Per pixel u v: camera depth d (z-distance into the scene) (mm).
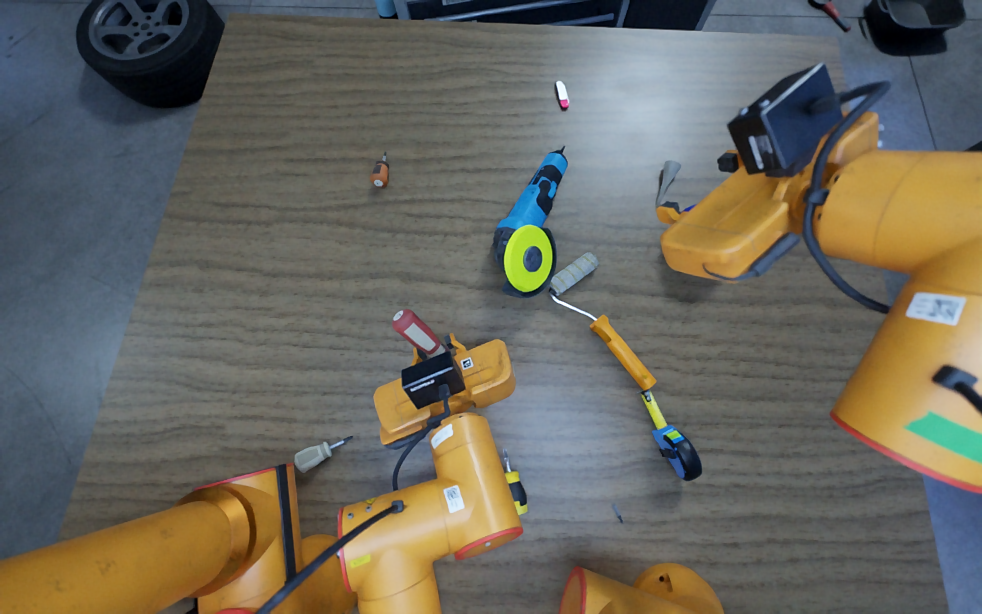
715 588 628
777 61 900
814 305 748
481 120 869
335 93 894
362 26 945
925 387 220
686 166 831
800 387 708
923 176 233
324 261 786
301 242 797
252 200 824
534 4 1015
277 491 514
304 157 850
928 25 2021
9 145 1912
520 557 643
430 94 889
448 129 864
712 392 708
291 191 829
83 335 1655
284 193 828
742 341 731
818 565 634
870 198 251
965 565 1388
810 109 274
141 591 333
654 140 849
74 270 1733
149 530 364
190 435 701
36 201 1828
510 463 681
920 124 1869
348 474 680
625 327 742
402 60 916
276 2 2131
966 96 1908
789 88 271
